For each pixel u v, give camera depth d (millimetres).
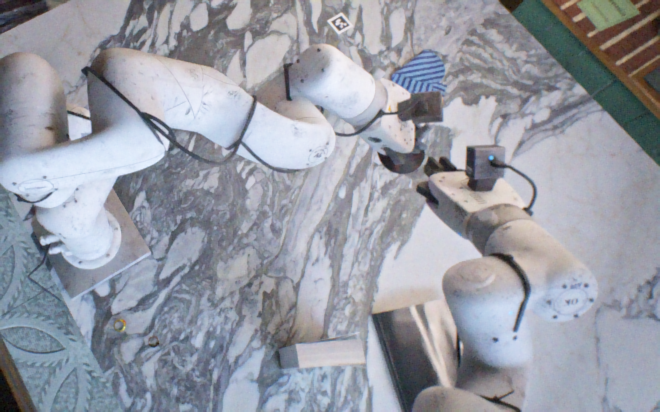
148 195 1287
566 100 1385
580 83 1467
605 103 1432
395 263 1237
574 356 1172
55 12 1461
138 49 1424
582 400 1142
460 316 675
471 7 1480
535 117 1367
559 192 1300
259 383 1147
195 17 1460
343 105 829
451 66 1416
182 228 1260
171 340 1175
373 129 877
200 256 1238
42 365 1933
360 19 1463
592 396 1145
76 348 1954
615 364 1167
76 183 689
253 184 1299
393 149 917
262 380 1149
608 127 1360
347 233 1260
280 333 1182
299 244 1250
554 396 1144
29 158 647
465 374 705
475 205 784
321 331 1184
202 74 738
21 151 652
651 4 1389
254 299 1206
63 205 936
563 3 1387
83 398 1897
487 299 649
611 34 1357
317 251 1245
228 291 1212
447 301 685
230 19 1459
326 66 790
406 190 1297
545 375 1158
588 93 1461
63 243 1108
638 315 1203
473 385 686
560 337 1185
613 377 1158
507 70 1413
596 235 1264
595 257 1246
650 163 1328
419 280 1224
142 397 1135
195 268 1229
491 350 679
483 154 790
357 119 863
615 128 1359
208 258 1237
